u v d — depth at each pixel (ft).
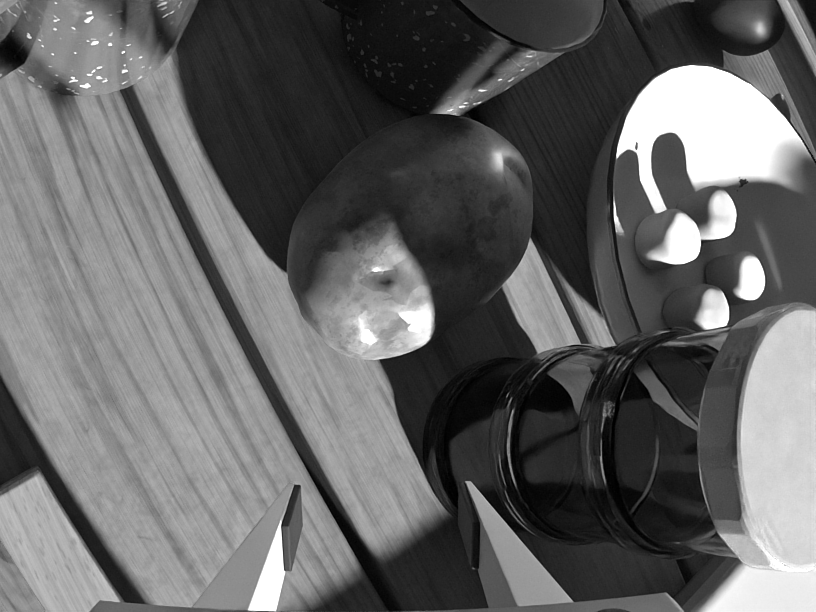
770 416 0.565
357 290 0.798
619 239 1.198
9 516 0.675
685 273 1.264
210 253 0.907
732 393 0.557
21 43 0.719
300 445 0.951
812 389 0.601
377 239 0.797
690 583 1.155
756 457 0.550
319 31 1.021
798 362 0.596
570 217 1.177
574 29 0.957
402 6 0.884
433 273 0.813
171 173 0.900
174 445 0.837
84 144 0.841
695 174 1.315
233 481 0.862
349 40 1.009
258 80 0.964
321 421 0.928
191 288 0.879
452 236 0.816
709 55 1.457
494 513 0.594
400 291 0.802
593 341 1.162
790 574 1.311
